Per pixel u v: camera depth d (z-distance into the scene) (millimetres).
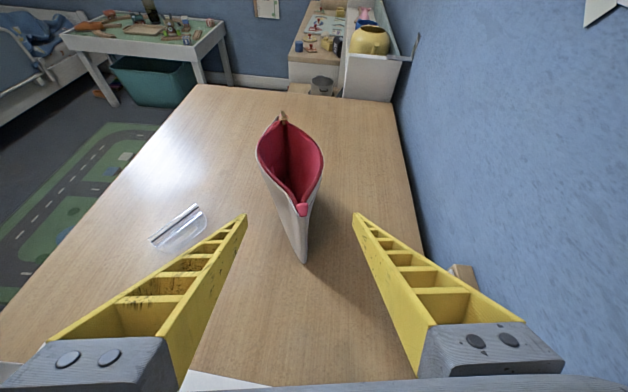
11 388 53
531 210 158
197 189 309
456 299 87
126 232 265
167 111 1768
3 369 135
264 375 192
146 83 1632
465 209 230
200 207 291
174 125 390
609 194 117
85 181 1304
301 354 202
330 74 1030
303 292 235
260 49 1841
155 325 82
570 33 145
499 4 212
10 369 139
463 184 237
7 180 1285
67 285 227
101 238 259
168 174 322
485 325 71
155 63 1853
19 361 189
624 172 112
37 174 1323
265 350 203
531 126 165
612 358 109
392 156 372
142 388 56
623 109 115
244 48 1846
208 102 439
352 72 454
